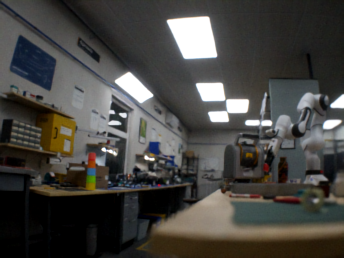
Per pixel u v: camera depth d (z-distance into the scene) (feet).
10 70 6.747
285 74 14.718
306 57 12.165
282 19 9.306
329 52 11.171
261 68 14.313
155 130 20.777
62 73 9.370
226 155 5.686
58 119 8.025
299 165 10.737
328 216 1.364
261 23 9.856
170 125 24.742
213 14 9.662
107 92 13.024
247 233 1.105
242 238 1.036
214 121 29.104
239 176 5.349
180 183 20.384
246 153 5.434
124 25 10.863
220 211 1.921
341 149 26.419
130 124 16.442
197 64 14.613
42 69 8.220
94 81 11.750
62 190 6.054
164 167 23.313
